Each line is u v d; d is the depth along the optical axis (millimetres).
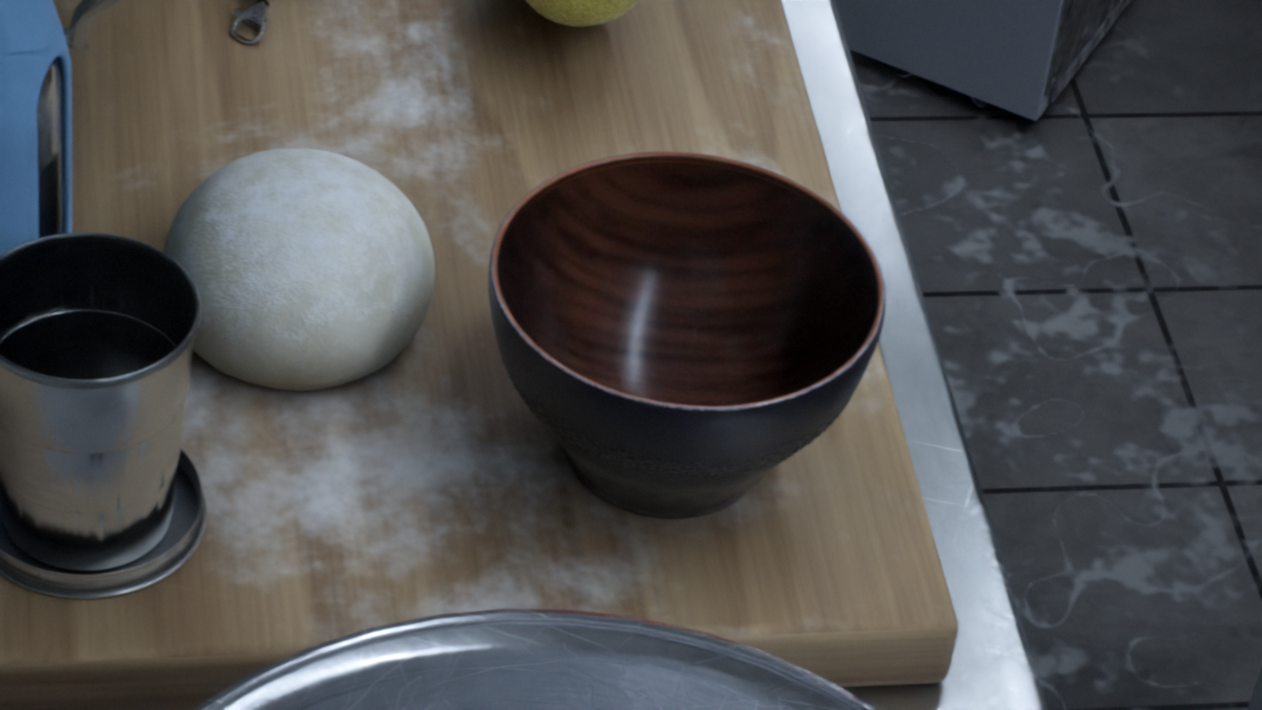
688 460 1070
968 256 2617
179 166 1229
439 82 1276
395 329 1145
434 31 1298
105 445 1043
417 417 1147
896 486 1144
